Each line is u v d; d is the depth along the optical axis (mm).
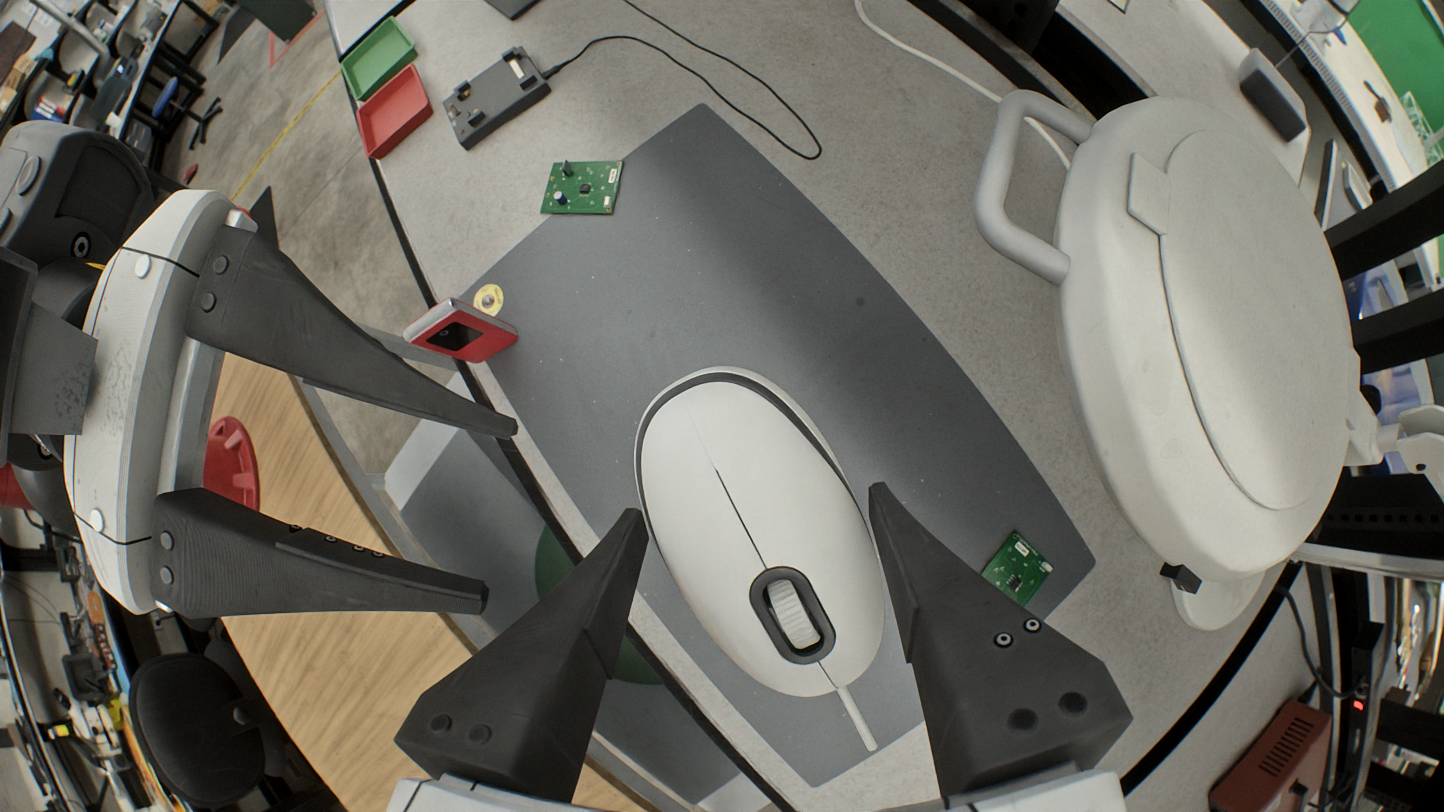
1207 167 89
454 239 477
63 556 583
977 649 61
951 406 364
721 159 440
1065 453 338
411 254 486
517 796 53
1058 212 125
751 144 440
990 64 418
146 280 59
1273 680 195
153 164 2286
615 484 397
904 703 318
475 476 982
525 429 421
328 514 435
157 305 61
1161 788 213
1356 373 59
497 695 68
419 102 536
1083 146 119
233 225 80
